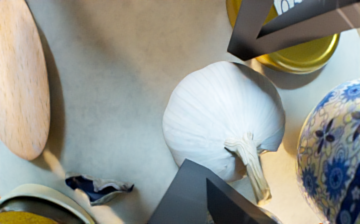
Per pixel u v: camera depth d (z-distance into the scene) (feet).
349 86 0.273
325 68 0.363
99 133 0.363
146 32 0.319
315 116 0.312
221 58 0.343
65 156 0.371
